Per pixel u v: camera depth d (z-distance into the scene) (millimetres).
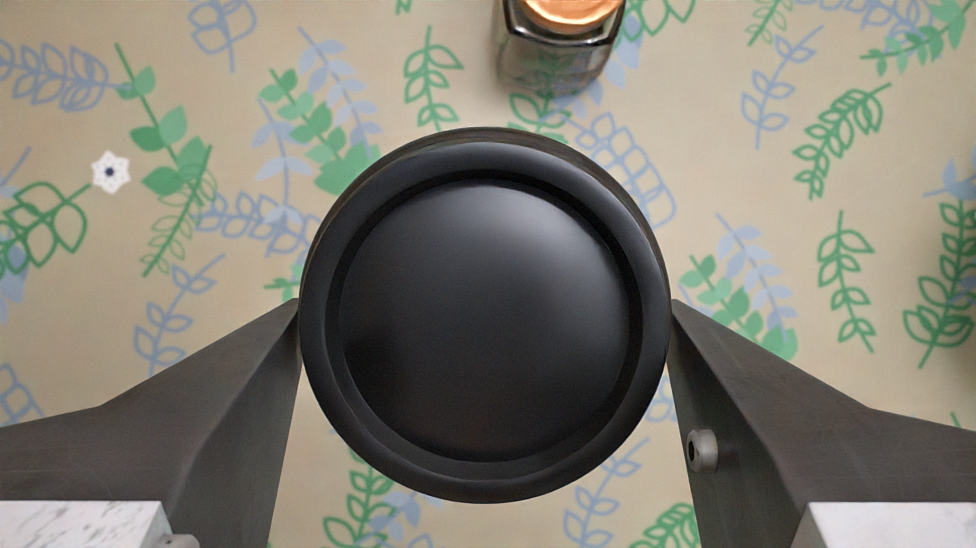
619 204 112
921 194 482
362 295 117
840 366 477
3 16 457
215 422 89
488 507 464
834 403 95
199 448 84
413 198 116
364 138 466
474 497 119
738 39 479
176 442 85
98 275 456
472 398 117
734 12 479
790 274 477
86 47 459
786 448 84
